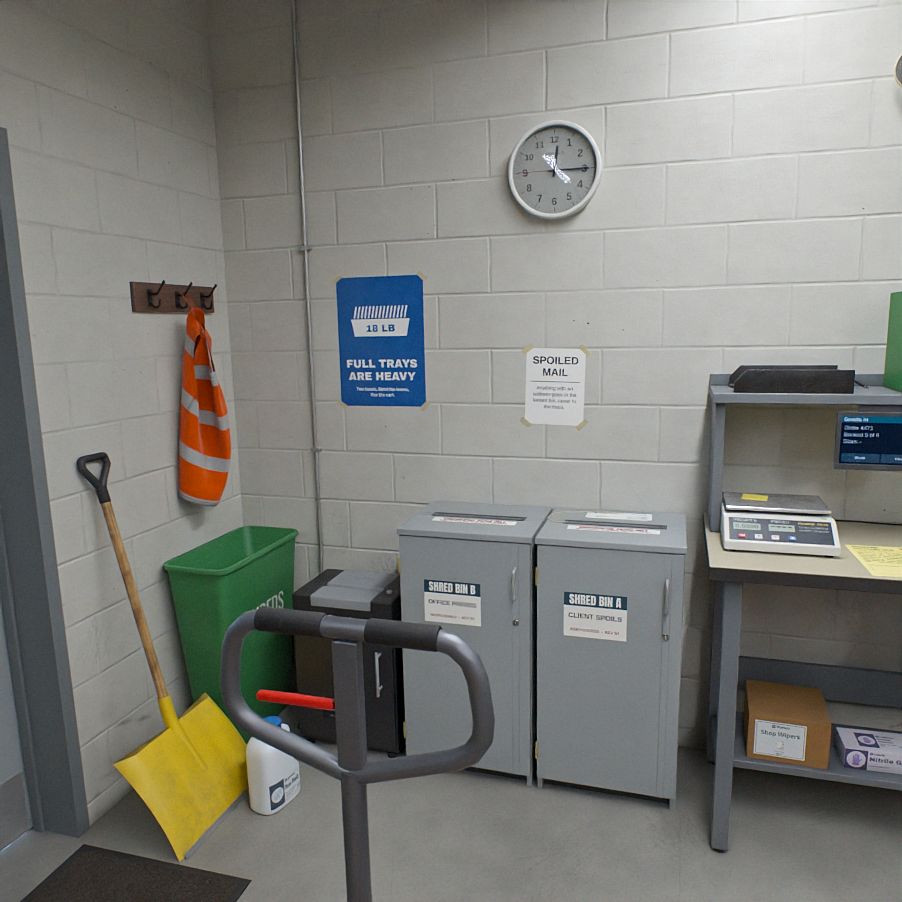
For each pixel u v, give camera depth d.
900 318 2.163
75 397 2.262
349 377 2.900
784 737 2.248
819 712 2.266
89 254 2.296
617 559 2.285
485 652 2.476
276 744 0.968
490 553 2.408
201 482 2.720
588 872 2.130
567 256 2.572
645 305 2.523
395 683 2.666
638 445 2.612
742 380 2.205
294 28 2.703
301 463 3.033
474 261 2.673
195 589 2.606
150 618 2.623
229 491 3.067
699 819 2.347
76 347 2.259
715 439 2.279
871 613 2.477
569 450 2.690
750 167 2.353
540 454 2.725
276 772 2.398
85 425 2.305
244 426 3.084
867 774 2.194
